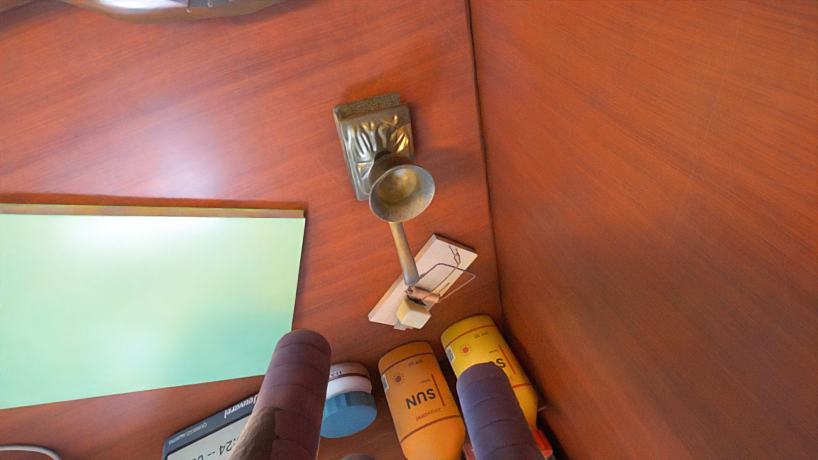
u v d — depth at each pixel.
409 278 0.261
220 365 0.322
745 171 0.104
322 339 0.094
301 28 0.199
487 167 0.296
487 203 0.316
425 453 0.331
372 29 0.210
